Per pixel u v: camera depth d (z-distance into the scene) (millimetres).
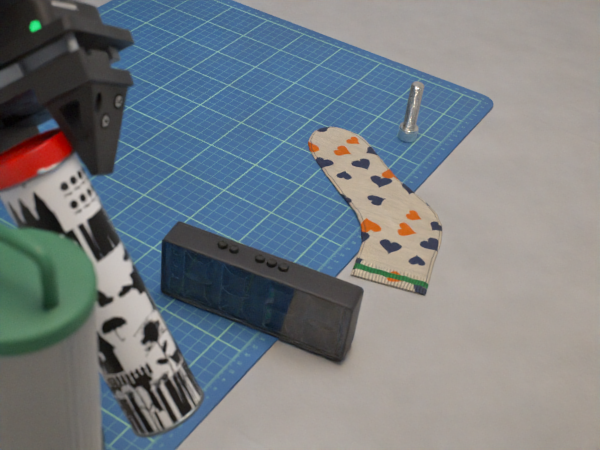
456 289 744
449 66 1032
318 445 612
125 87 473
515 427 638
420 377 667
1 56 446
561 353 698
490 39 1092
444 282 749
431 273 755
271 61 1002
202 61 990
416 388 658
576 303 743
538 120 958
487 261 774
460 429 633
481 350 693
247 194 814
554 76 1035
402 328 704
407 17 1119
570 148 922
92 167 464
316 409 636
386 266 755
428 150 892
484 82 1011
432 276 754
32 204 448
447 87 990
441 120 937
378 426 629
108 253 466
